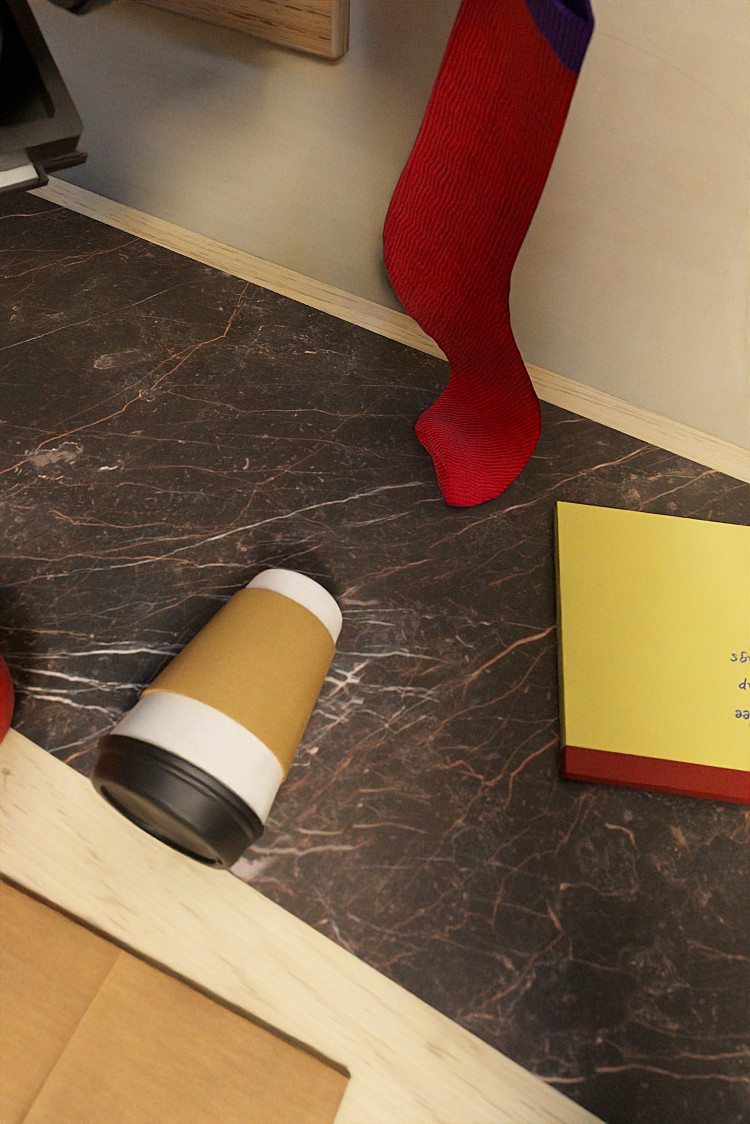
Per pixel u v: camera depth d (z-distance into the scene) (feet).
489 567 1.116
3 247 1.552
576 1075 0.738
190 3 1.336
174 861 0.839
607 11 1.067
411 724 0.955
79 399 1.286
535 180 0.807
